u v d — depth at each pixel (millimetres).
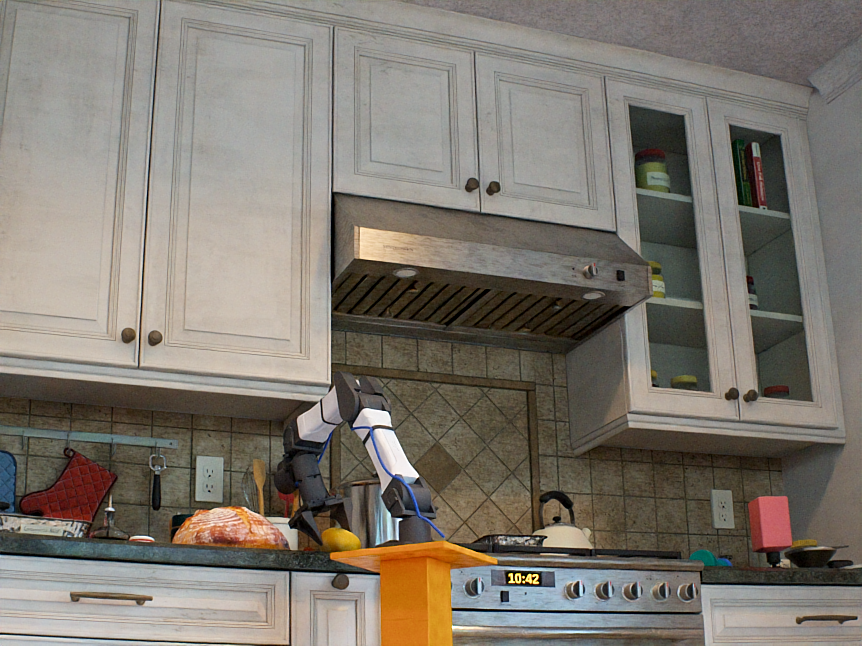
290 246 3300
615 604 2972
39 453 3246
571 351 3862
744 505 3965
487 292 3422
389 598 2529
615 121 3803
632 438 3777
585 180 3706
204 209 3245
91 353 3031
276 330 3216
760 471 4023
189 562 2655
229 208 3271
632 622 2965
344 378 2828
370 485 3211
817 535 3857
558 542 3375
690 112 3917
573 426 3802
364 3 3583
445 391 3714
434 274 3287
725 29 3768
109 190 3176
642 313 3623
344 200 3361
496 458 3707
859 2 3633
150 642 2598
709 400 3617
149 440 3355
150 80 3301
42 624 2535
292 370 3203
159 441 3364
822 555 3337
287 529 3249
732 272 3789
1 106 3137
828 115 4007
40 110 3165
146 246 3158
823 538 3830
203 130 3311
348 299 3467
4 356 2970
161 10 3372
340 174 3418
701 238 3784
